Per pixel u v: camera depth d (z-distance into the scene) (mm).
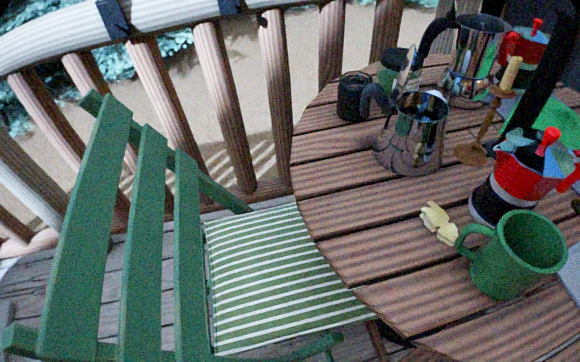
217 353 565
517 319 329
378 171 497
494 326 327
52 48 600
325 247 413
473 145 486
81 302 287
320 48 820
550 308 331
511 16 794
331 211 452
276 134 1001
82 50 645
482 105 587
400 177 498
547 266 303
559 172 304
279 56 783
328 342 602
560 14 308
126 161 932
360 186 490
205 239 770
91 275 313
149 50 691
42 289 1164
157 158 539
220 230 737
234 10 641
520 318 329
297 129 582
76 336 264
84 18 580
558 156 314
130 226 406
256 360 517
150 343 337
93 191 372
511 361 300
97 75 714
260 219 745
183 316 408
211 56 738
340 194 471
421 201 452
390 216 439
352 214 446
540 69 375
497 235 308
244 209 806
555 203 429
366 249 407
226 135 952
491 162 493
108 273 1202
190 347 389
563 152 320
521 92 607
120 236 1320
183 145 932
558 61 347
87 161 385
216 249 703
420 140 441
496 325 328
